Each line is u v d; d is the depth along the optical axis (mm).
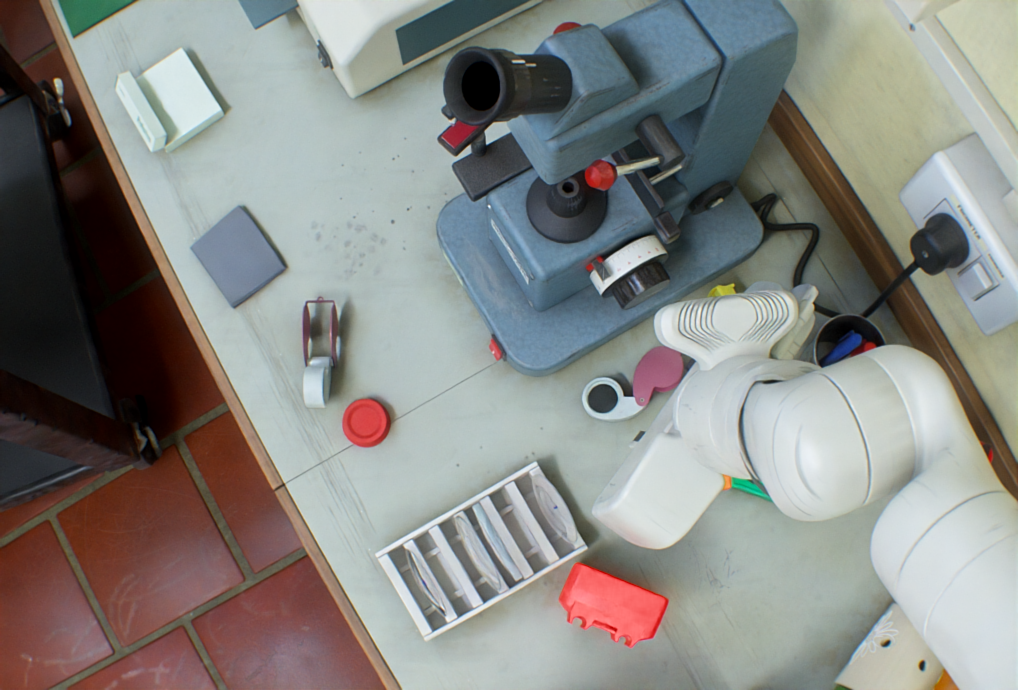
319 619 1707
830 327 908
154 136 976
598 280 870
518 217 838
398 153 1008
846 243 987
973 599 399
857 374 503
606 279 850
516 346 929
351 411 949
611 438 955
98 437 1442
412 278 985
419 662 919
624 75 598
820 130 947
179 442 1767
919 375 496
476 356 970
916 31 685
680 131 777
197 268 990
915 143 801
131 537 1735
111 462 1553
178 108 1007
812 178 985
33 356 1598
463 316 977
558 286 871
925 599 422
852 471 487
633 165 627
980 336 859
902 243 913
